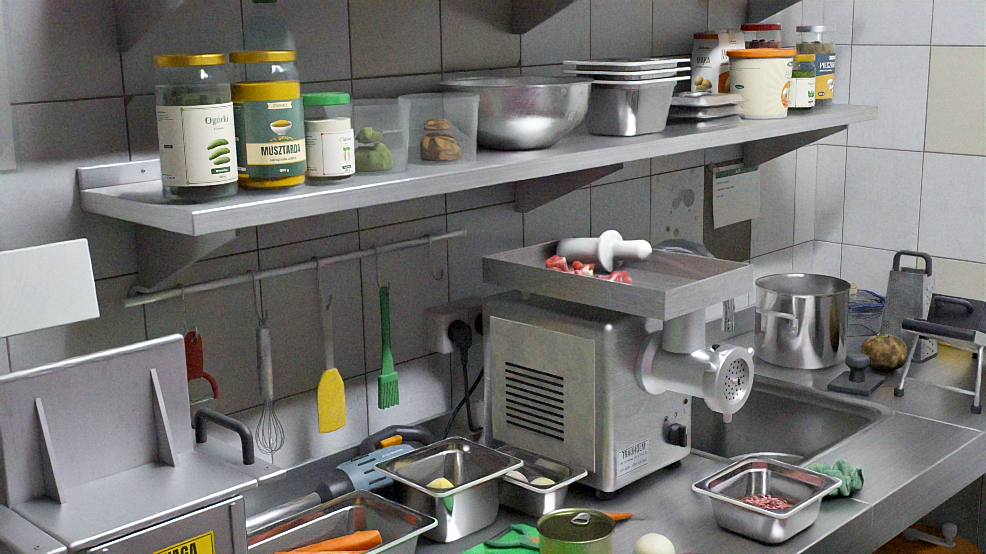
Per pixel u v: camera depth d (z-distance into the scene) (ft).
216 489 3.663
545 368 6.209
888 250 9.463
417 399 6.860
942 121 8.956
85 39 5.098
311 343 6.236
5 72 4.857
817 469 6.229
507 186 7.143
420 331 6.796
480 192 6.983
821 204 9.814
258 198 4.812
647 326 6.065
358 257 6.201
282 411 6.166
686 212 8.532
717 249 8.901
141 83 5.317
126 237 5.376
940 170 9.035
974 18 8.648
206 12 5.500
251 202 4.715
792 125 7.586
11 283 4.020
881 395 7.674
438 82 6.313
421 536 5.769
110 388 3.754
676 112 7.247
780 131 7.492
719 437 8.209
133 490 3.669
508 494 6.020
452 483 6.118
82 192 5.150
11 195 4.967
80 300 4.194
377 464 5.835
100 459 3.766
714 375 5.705
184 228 4.578
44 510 3.534
